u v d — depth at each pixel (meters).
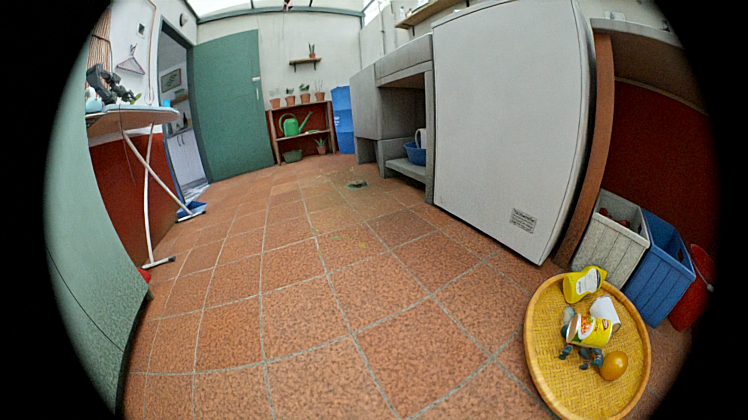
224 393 0.224
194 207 1.291
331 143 2.840
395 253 0.717
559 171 0.401
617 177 0.484
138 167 0.618
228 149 2.005
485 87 0.532
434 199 0.987
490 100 0.536
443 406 0.250
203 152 1.854
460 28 0.497
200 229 0.947
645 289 0.190
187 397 0.161
